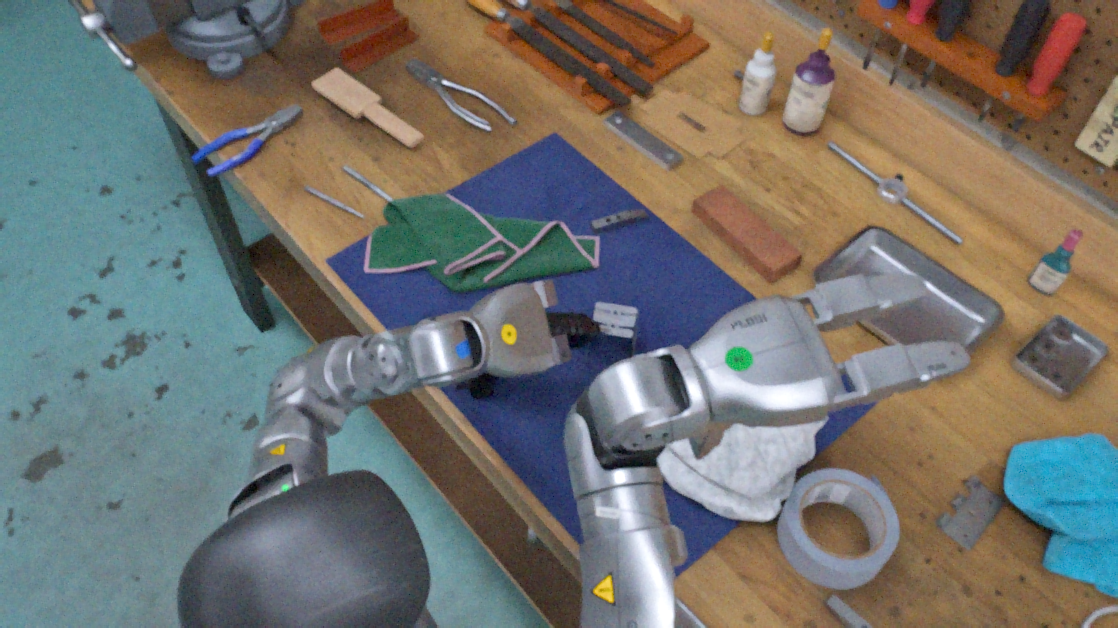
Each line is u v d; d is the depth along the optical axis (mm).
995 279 1176
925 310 1142
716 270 1175
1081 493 967
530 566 1643
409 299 1139
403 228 1186
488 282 1147
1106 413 1059
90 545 1882
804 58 1351
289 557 501
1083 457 990
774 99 1378
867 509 955
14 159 2544
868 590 930
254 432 2045
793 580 934
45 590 1825
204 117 1334
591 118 1346
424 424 1813
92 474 1977
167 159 2553
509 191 1253
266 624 489
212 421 2060
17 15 2930
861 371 596
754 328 606
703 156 1302
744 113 1358
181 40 1394
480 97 1358
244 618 490
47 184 2489
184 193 2477
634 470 605
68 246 2359
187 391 2106
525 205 1238
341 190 1251
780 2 1360
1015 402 1066
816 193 1262
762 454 964
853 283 630
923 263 1160
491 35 1453
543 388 1065
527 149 1302
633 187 1264
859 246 1187
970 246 1209
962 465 1016
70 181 2497
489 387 1039
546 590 1618
